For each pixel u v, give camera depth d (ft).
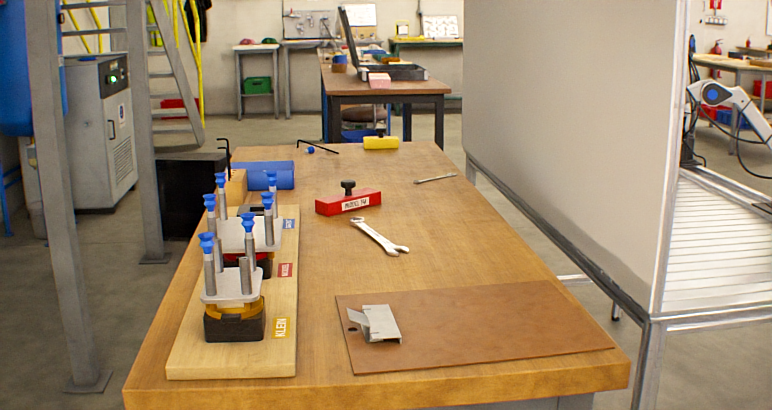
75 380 7.670
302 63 28.084
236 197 4.651
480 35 7.464
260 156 6.357
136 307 9.984
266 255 3.365
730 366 8.093
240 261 2.598
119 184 15.009
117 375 8.041
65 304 7.398
